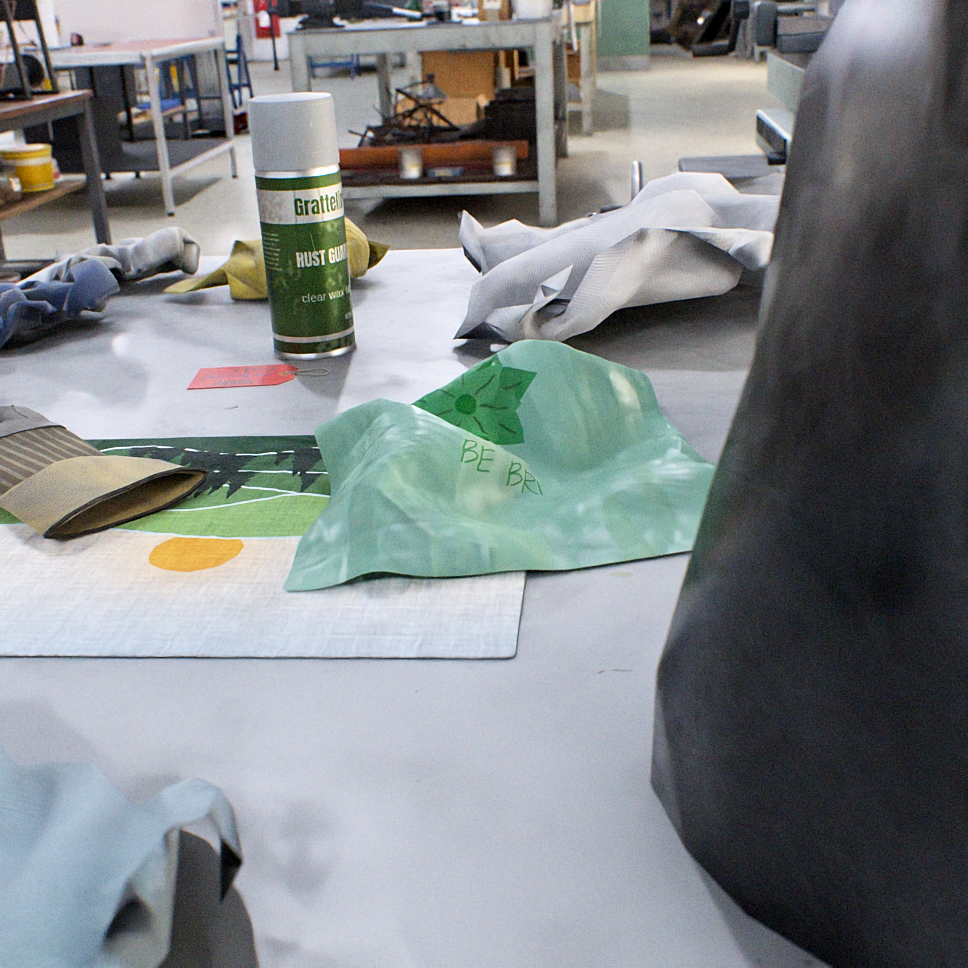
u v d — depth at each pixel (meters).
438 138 6.875
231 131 7.258
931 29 0.262
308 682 0.529
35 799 0.402
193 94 11.146
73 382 0.957
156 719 0.508
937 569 0.271
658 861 0.413
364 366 0.959
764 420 0.334
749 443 0.342
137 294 1.226
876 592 0.297
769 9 2.188
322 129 0.928
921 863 0.318
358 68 14.635
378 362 0.967
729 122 8.723
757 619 0.342
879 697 0.311
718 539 0.354
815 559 0.309
